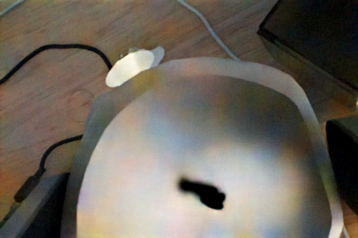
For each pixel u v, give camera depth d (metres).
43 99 0.428
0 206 0.432
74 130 0.411
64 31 0.427
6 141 0.438
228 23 0.367
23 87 0.437
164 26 0.389
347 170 0.106
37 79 0.432
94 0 0.418
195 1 0.380
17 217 0.095
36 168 0.422
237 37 0.363
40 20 0.438
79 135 0.403
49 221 0.100
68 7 0.428
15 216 0.096
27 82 0.436
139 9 0.399
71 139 0.405
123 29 0.403
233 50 0.363
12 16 0.450
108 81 0.349
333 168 0.118
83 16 0.420
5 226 0.092
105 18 0.411
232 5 0.368
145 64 0.344
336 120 0.111
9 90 0.443
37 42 0.437
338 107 0.330
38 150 0.423
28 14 0.444
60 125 0.418
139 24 0.398
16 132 0.435
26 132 0.431
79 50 0.418
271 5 0.356
